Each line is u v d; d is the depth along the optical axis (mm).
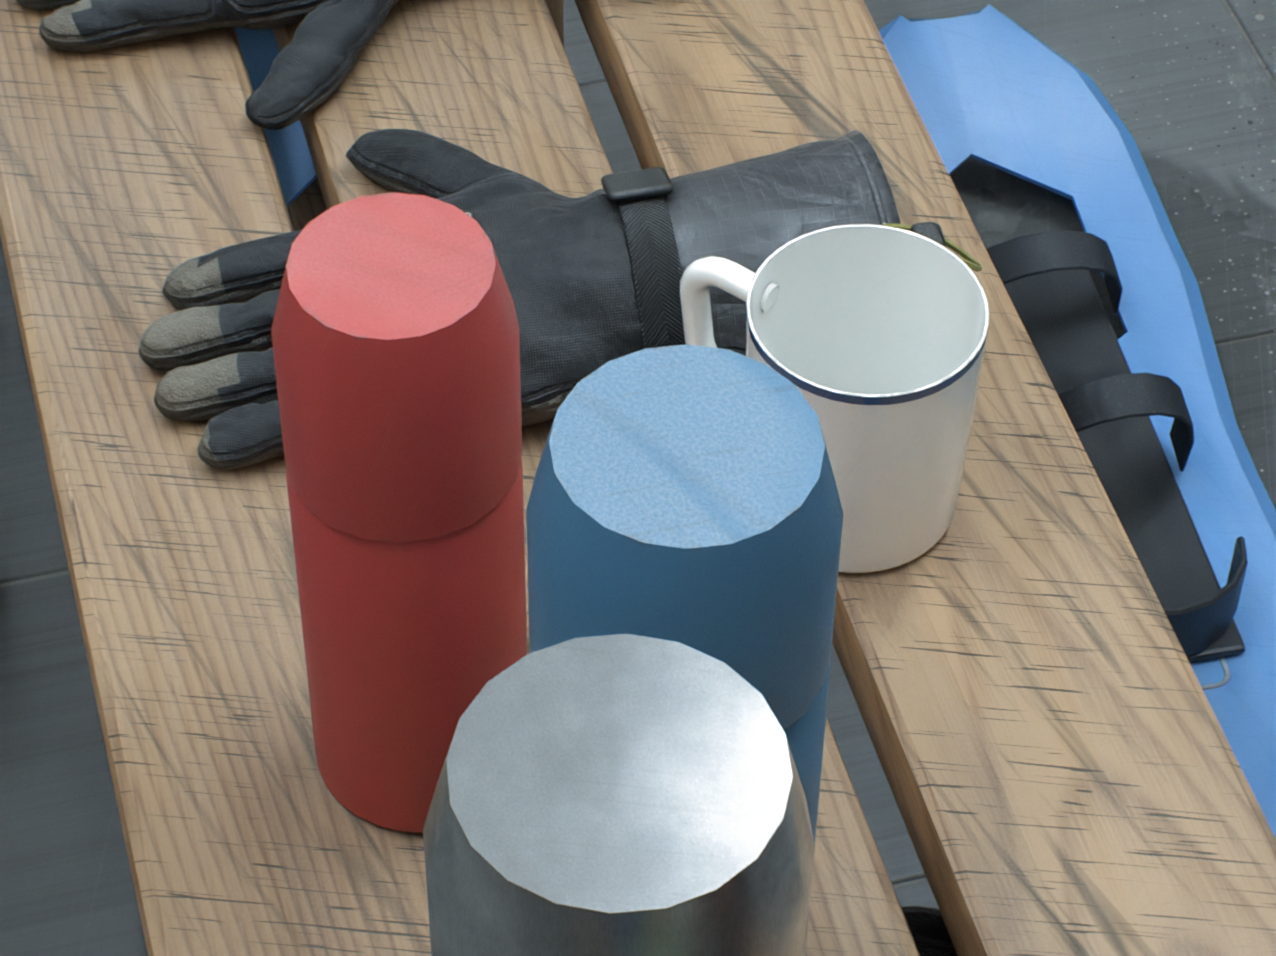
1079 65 1975
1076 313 1791
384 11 1281
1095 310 1792
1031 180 1865
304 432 911
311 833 1040
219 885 1027
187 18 1281
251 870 1030
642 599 786
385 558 935
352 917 1019
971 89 1880
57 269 1210
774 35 1304
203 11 1280
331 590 957
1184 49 1986
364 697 988
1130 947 1015
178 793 1050
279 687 1080
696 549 775
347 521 928
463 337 885
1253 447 1767
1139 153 1882
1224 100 1955
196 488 1138
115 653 1089
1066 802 1052
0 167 1247
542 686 696
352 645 971
